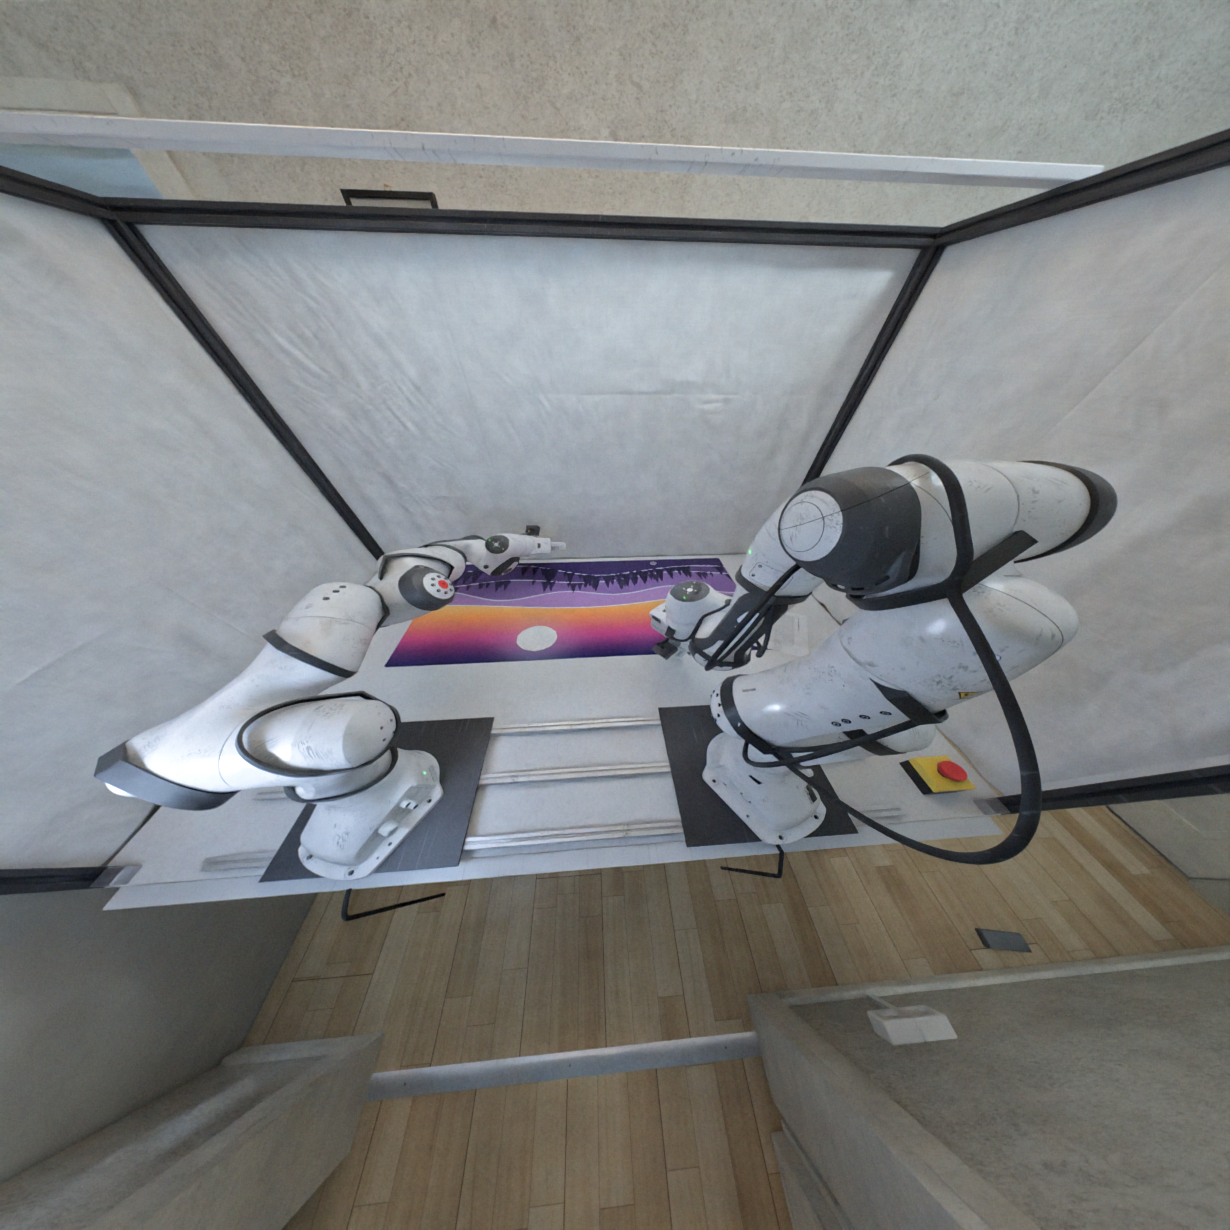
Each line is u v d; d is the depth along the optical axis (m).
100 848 0.530
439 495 1.067
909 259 0.698
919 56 0.719
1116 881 1.052
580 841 0.564
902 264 0.703
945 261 0.671
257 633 0.797
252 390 0.782
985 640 0.192
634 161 0.432
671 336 0.776
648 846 0.562
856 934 0.951
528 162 0.436
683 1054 0.785
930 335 0.708
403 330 0.735
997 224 0.556
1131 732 0.467
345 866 0.510
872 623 0.263
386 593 0.575
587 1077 0.761
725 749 0.592
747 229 0.630
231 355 0.740
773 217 0.892
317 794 0.412
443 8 0.648
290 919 0.924
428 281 0.678
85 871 0.493
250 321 0.708
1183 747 0.427
